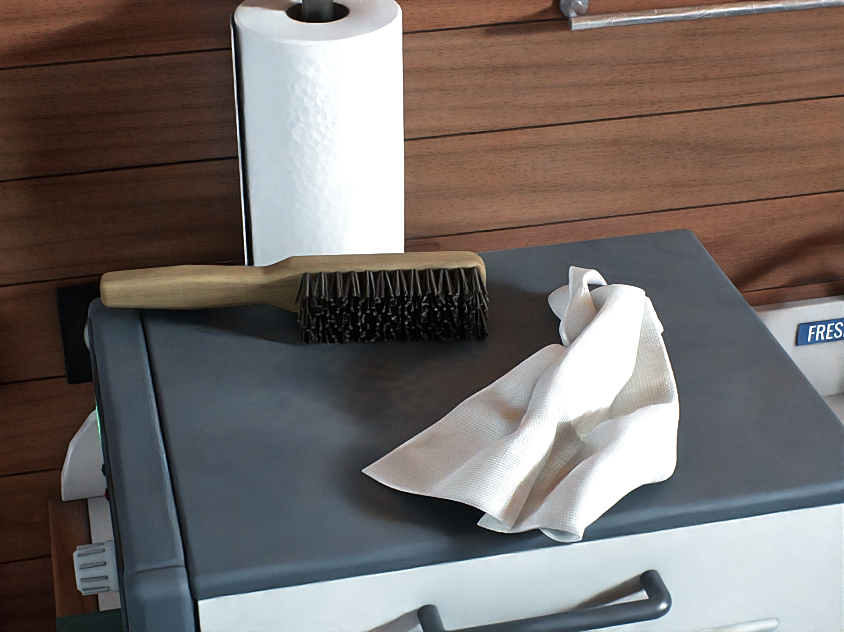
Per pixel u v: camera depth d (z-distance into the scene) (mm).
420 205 1364
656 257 1139
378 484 923
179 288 1060
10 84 1236
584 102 1352
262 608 874
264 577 863
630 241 1158
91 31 1230
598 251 1146
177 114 1277
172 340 1050
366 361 1029
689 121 1383
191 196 1314
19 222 1291
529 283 1109
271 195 1194
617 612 894
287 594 873
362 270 1061
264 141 1175
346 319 1036
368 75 1150
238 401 992
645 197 1409
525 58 1321
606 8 1315
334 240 1201
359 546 878
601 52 1333
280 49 1132
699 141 1394
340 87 1144
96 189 1292
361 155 1175
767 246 1463
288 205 1190
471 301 1051
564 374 944
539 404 934
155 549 875
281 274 1060
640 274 1119
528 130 1353
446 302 1058
